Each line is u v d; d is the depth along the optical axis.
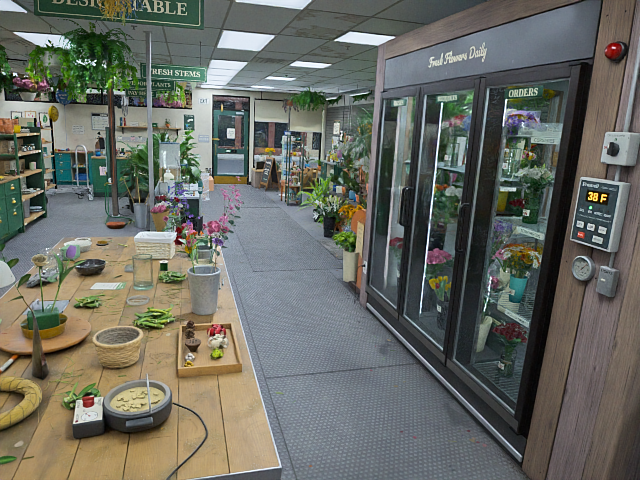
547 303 2.286
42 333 1.697
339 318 4.398
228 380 1.575
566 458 2.174
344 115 12.495
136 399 1.341
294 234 7.759
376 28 4.492
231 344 1.816
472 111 2.805
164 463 1.169
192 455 1.199
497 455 2.584
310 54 6.302
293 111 13.800
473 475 2.420
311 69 7.908
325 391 3.155
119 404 1.312
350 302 4.822
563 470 2.192
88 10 2.345
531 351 2.342
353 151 7.880
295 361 3.543
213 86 12.389
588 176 2.040
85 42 4.177
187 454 1.207
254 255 6.382
